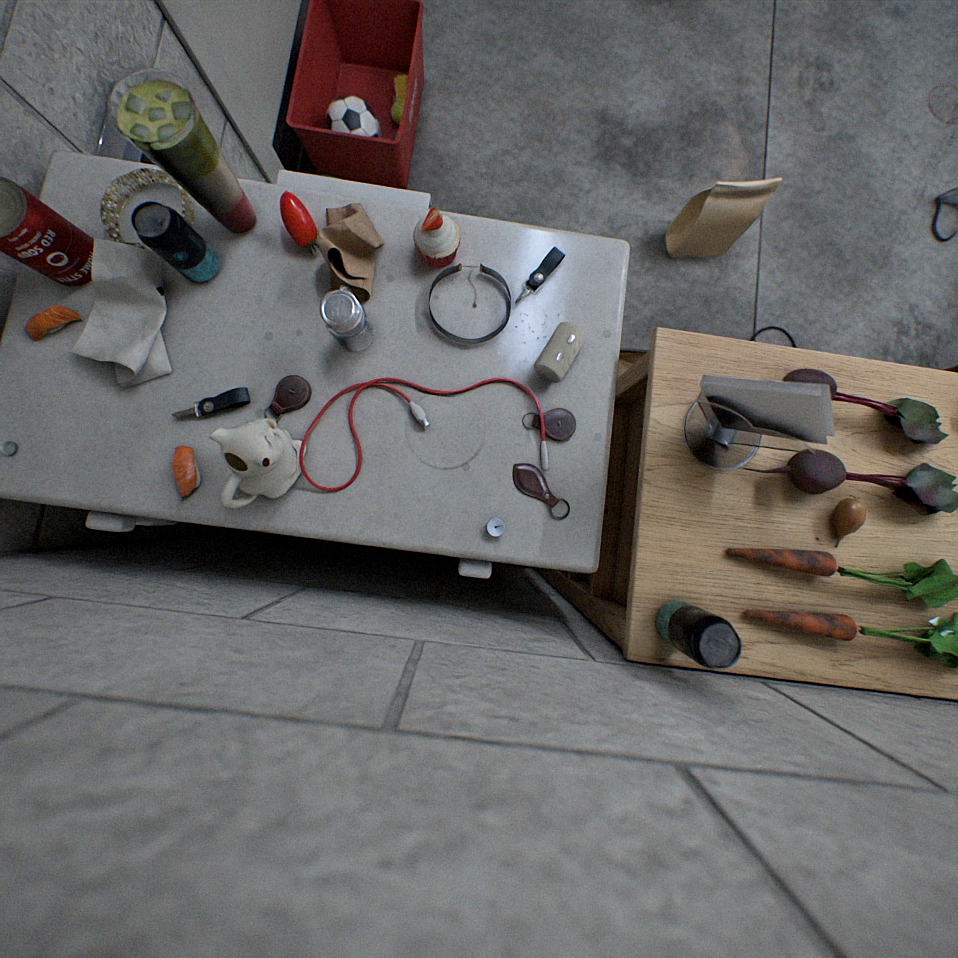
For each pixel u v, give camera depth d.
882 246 1.657
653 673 0.538
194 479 0.589
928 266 1.659
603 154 1.634
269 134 1.334
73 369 0.611
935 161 1.710
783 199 1.655
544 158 1.619
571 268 0.668
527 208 1.594
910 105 1.732
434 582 0.960
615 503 0.811
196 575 0.732
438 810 0.247
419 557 1.356
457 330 0.648
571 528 0.625
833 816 0.291
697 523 0.585
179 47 0.911
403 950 0.168
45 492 0.591
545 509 0.626
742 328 1.590
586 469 0.636
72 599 0.526
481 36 1.660
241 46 1.151
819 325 1.607
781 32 1.735
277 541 1.290
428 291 0.652
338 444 0.620
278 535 1.421
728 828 0.269
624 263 0.675
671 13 1.717
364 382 0.627
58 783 0.229
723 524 0.587
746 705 0.472
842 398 0.580
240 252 0.642
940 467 0.613
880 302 1.631
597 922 0.190
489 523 0.608
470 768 0.291
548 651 0.570
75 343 0.615
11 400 0.602
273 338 0.631
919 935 0.206
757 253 1.626
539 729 0.357
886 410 0.579
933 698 0.589
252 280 0.639
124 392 0.611
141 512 0.597
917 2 1.787
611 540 0.803
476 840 0.228
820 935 0.202
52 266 0.577
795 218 1.649
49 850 0.190
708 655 0.468
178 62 0.914
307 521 0.606
